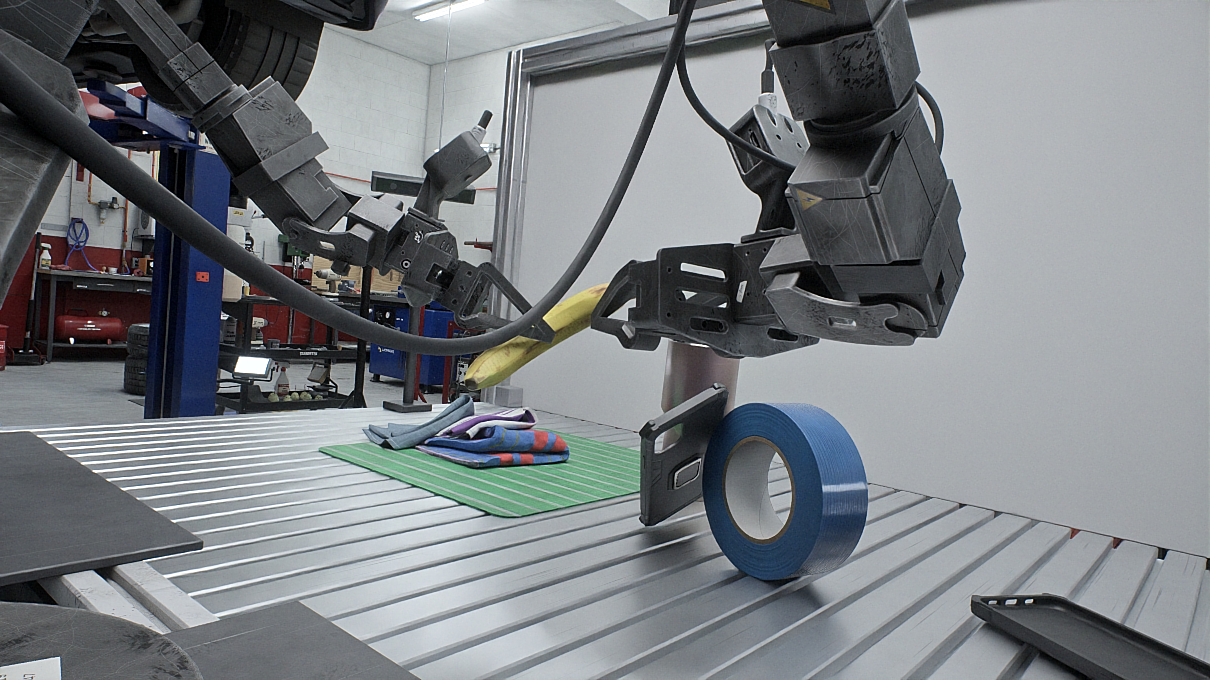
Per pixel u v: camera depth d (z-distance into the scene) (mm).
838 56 291
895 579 625
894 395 990
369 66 10165
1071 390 862
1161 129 815
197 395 3866
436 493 764
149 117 3163
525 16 8687
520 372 1451
